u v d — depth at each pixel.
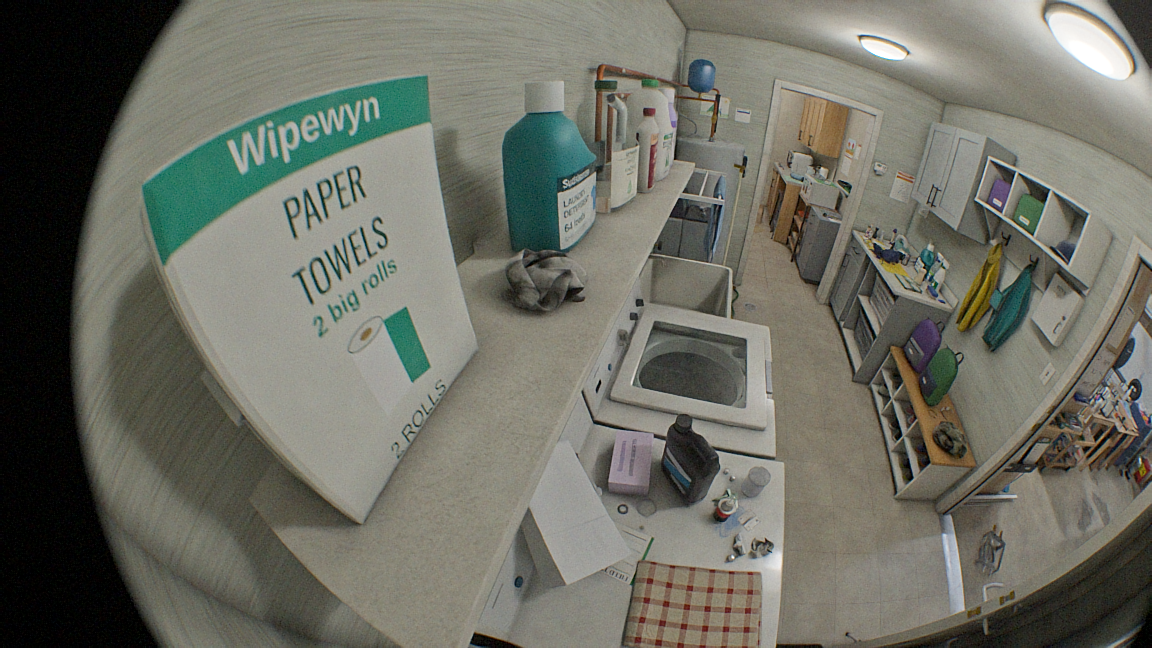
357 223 0.166
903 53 1.122
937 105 1.873
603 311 0.425
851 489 1.837
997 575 1.148
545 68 0.647
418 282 0.241
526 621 0.601
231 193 0.071
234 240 0.081
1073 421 0.995
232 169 0.067
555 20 0.594
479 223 0.615
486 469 0.253
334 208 0.144
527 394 0.318
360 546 0.179
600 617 0.632
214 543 0.119
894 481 1.856
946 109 1.829
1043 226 0.864
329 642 0.250
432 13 0.295
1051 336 0.927
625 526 0.819
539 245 0.508
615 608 0.652
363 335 0.191
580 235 0.556
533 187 0.449
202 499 0.121
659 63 1.626
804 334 3.028
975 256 1.698
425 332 0.261
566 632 0.595
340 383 0.173
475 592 0.177
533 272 0.414
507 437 0.279
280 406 0.124
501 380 0.328
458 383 0.319
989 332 1.413
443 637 0.147
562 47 0.675
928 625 0.637
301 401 0.140
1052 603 0.415
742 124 2.585
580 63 0.795
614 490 0.882
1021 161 1.093
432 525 0.208
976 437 1.478
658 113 0.782
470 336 0.333
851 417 2.292
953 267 1.971
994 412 1.363
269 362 0.115
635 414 1.106
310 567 0.148
